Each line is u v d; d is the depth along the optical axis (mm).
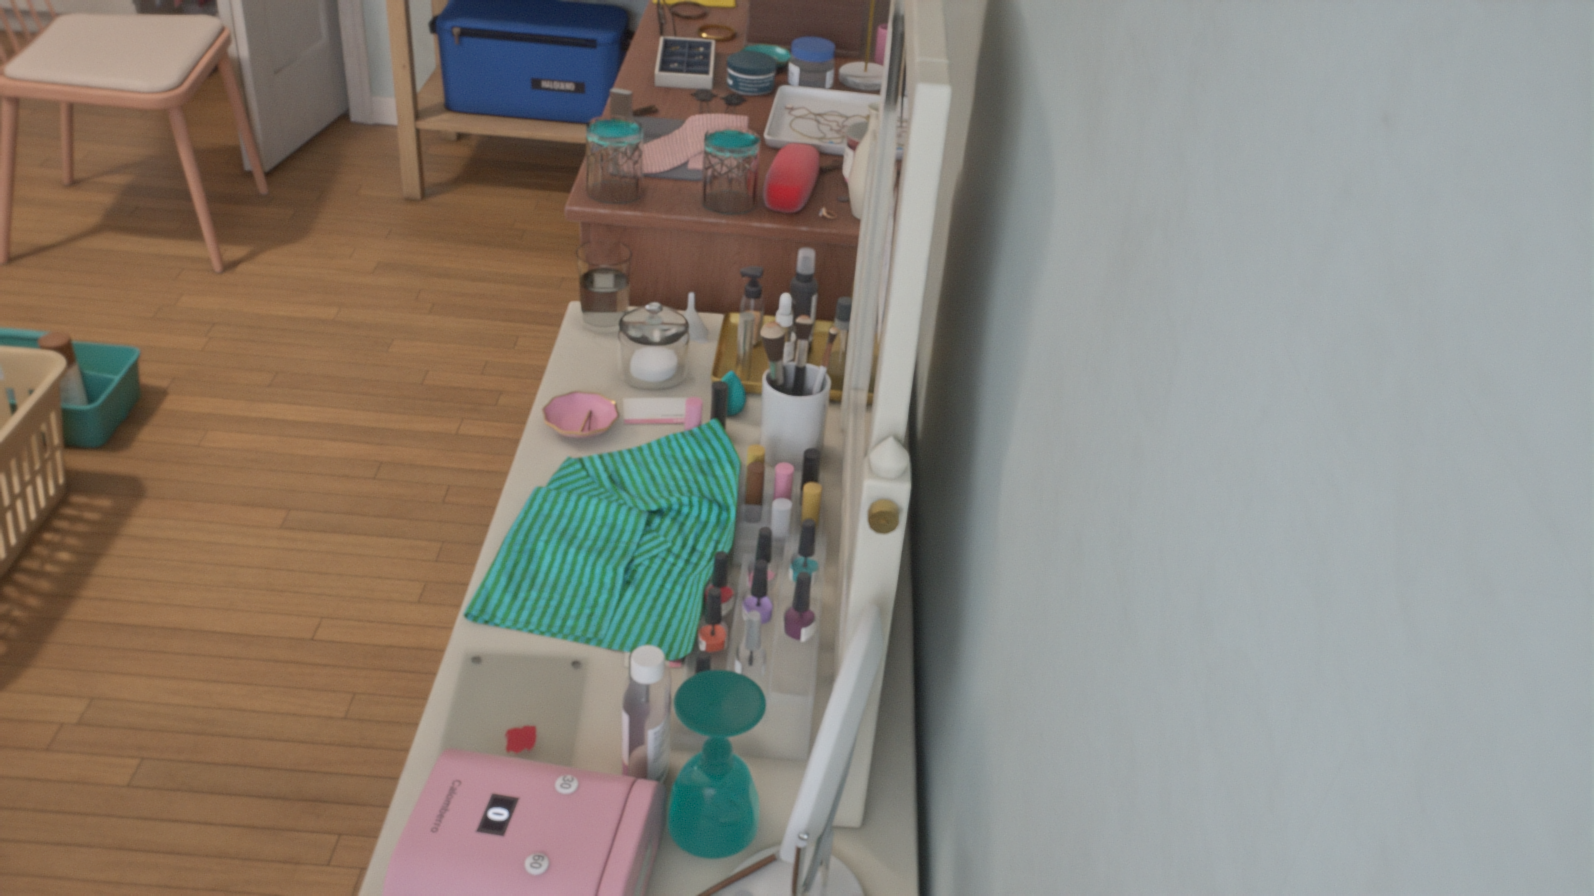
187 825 2157
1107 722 657
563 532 1581
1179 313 592
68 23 3420
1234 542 493
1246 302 503
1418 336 359
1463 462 329
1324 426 418
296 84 3932
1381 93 397
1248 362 494
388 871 1106
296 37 3907
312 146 4052
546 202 3891
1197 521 540
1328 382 418
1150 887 561
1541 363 298
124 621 2490
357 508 2787
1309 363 435
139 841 2128
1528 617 294
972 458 1242
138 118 4107
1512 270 314
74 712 2317
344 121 4202
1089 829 674
